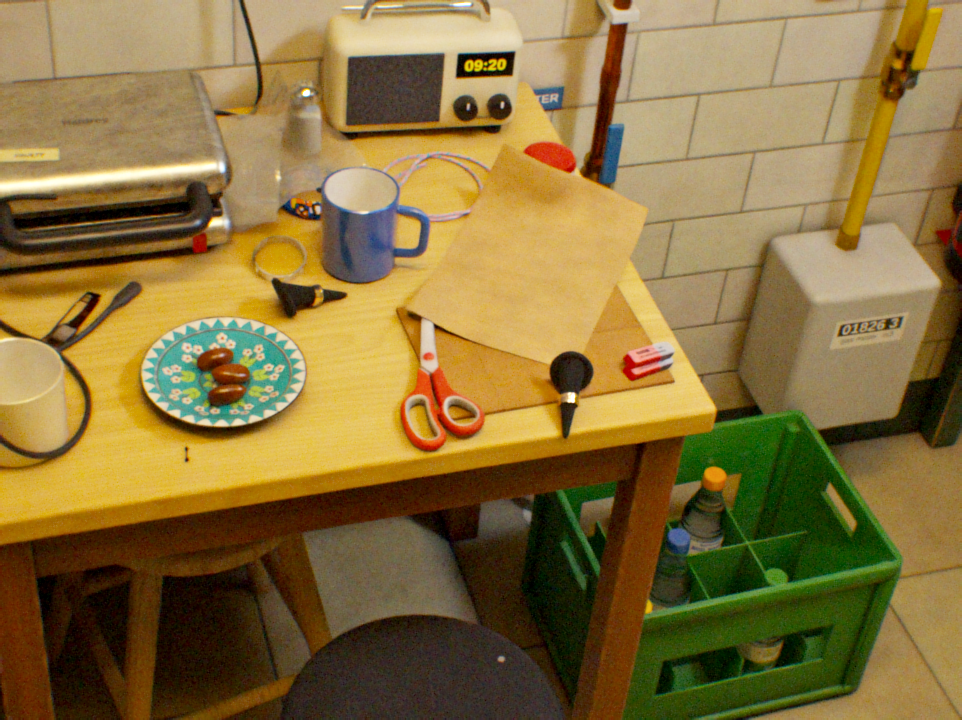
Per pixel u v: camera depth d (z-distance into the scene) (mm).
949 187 2387
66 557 1521
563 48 2025
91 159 1636
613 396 1617
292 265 1724
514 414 1585
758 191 2280
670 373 1643
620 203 1827
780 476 2402
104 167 1629
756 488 2428
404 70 1841
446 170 1876
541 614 2348
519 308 1696
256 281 1700
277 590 2138
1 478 1466
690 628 2096
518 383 1613
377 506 1603
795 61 2148
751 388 2454
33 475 1472
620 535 1750
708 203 2266
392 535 2468
